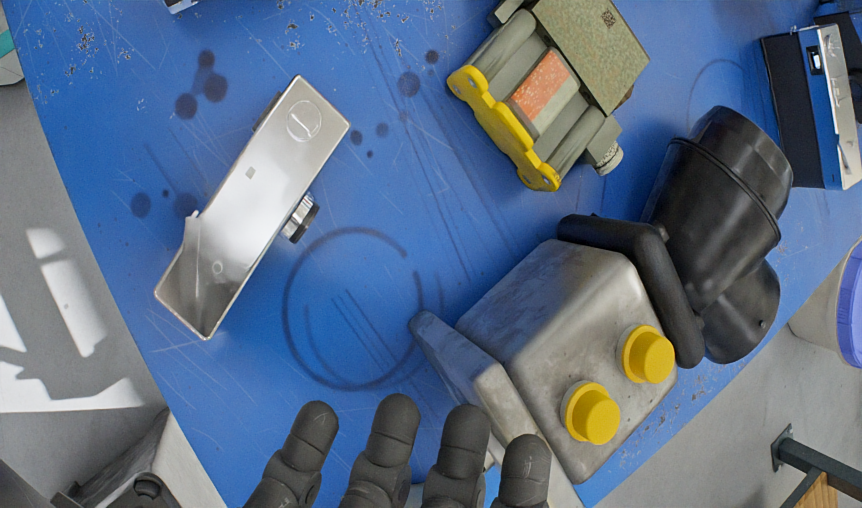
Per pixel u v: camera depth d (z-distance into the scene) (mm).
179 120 334
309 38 352
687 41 433
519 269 373
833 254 512
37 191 949
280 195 287
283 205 288
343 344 377
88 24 310
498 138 378
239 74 342
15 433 967
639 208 432
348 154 367
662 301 313
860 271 1237
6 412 958
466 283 397
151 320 340
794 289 496
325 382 376
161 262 339
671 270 311
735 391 1474
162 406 1059
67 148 314
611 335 303
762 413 1522
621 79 366
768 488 1574
